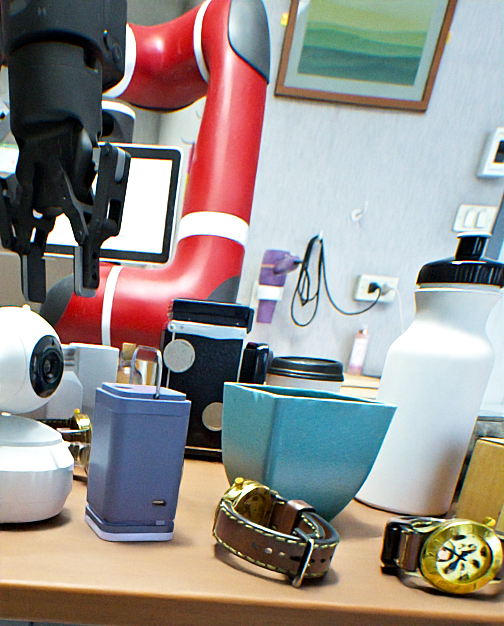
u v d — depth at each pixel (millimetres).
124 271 975
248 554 346
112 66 532
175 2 3370
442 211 2072
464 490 466
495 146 1986
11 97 512
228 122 926
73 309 981
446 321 470
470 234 464
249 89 930
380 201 2052
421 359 473
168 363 600
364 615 323
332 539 342
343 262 2104
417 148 2012
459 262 456
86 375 679
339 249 2090
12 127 520
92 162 512
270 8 1880
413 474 493
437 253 2111
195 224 948
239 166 934
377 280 2093
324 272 2070
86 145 504
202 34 953
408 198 2054
